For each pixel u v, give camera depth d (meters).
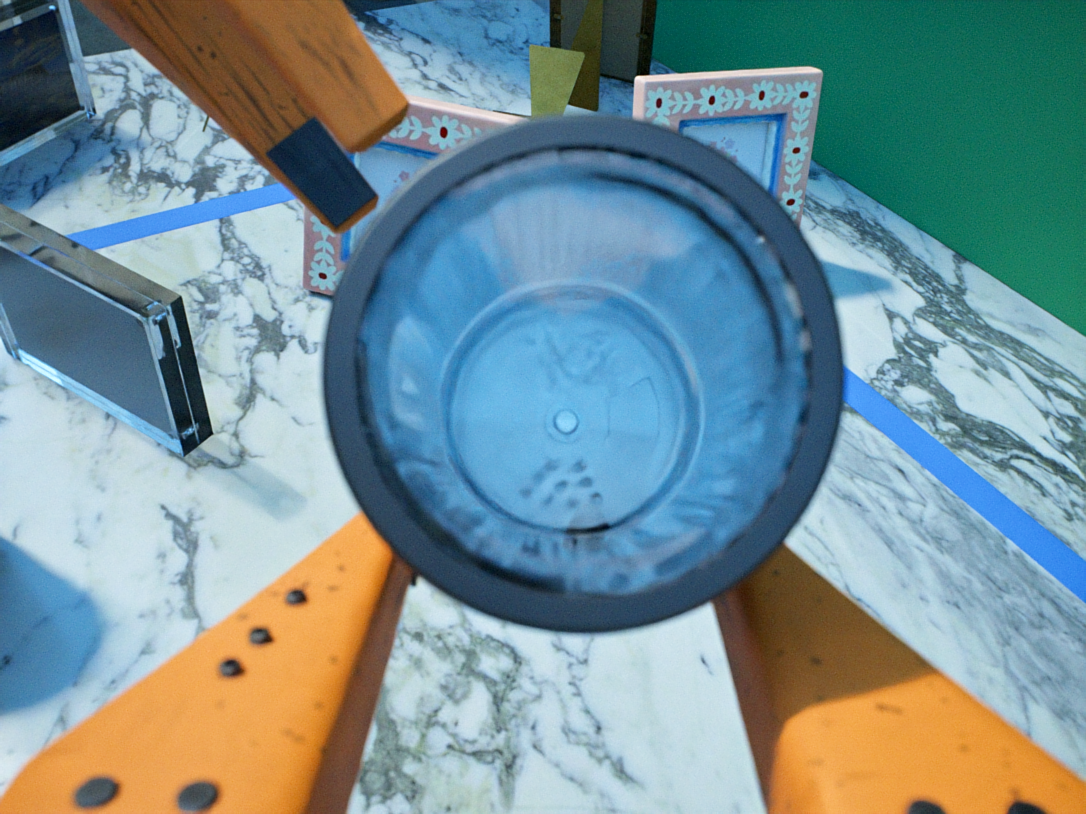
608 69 0.983
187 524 0.521
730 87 0.672
